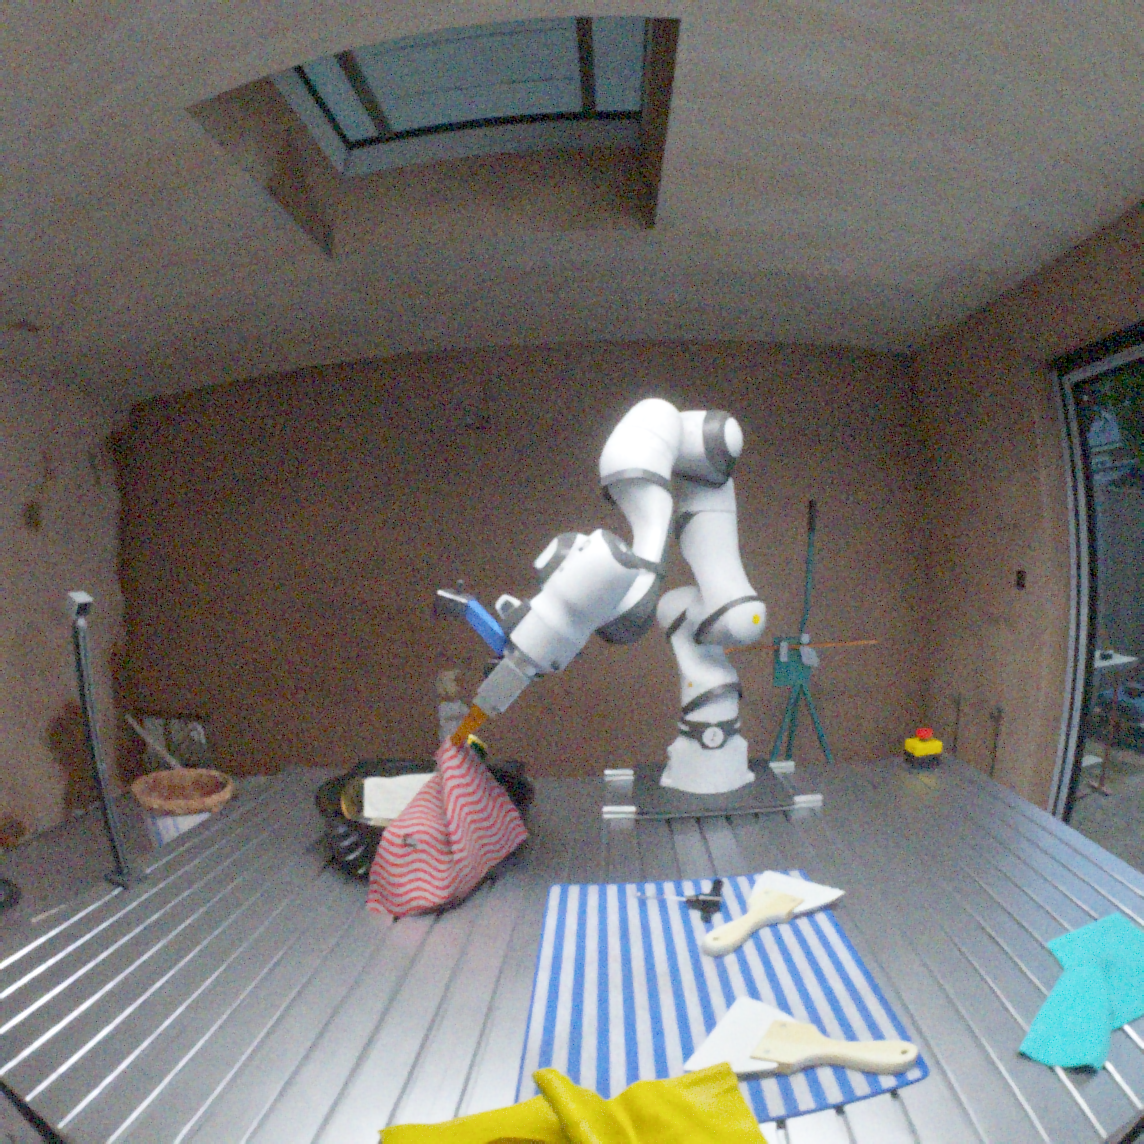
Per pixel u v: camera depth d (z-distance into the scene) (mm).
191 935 646
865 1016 493
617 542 847
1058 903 578
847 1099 367
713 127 1317
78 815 2626
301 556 3284
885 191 1504
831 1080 403
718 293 2517
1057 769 2016
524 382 3197
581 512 3204
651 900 837
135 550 3345
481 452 3219
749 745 3197
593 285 2463
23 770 2220
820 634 3162
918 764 1264
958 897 696
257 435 3279
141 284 1822
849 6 710
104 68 606
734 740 1237
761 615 1161
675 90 1163
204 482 3305
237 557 3305
